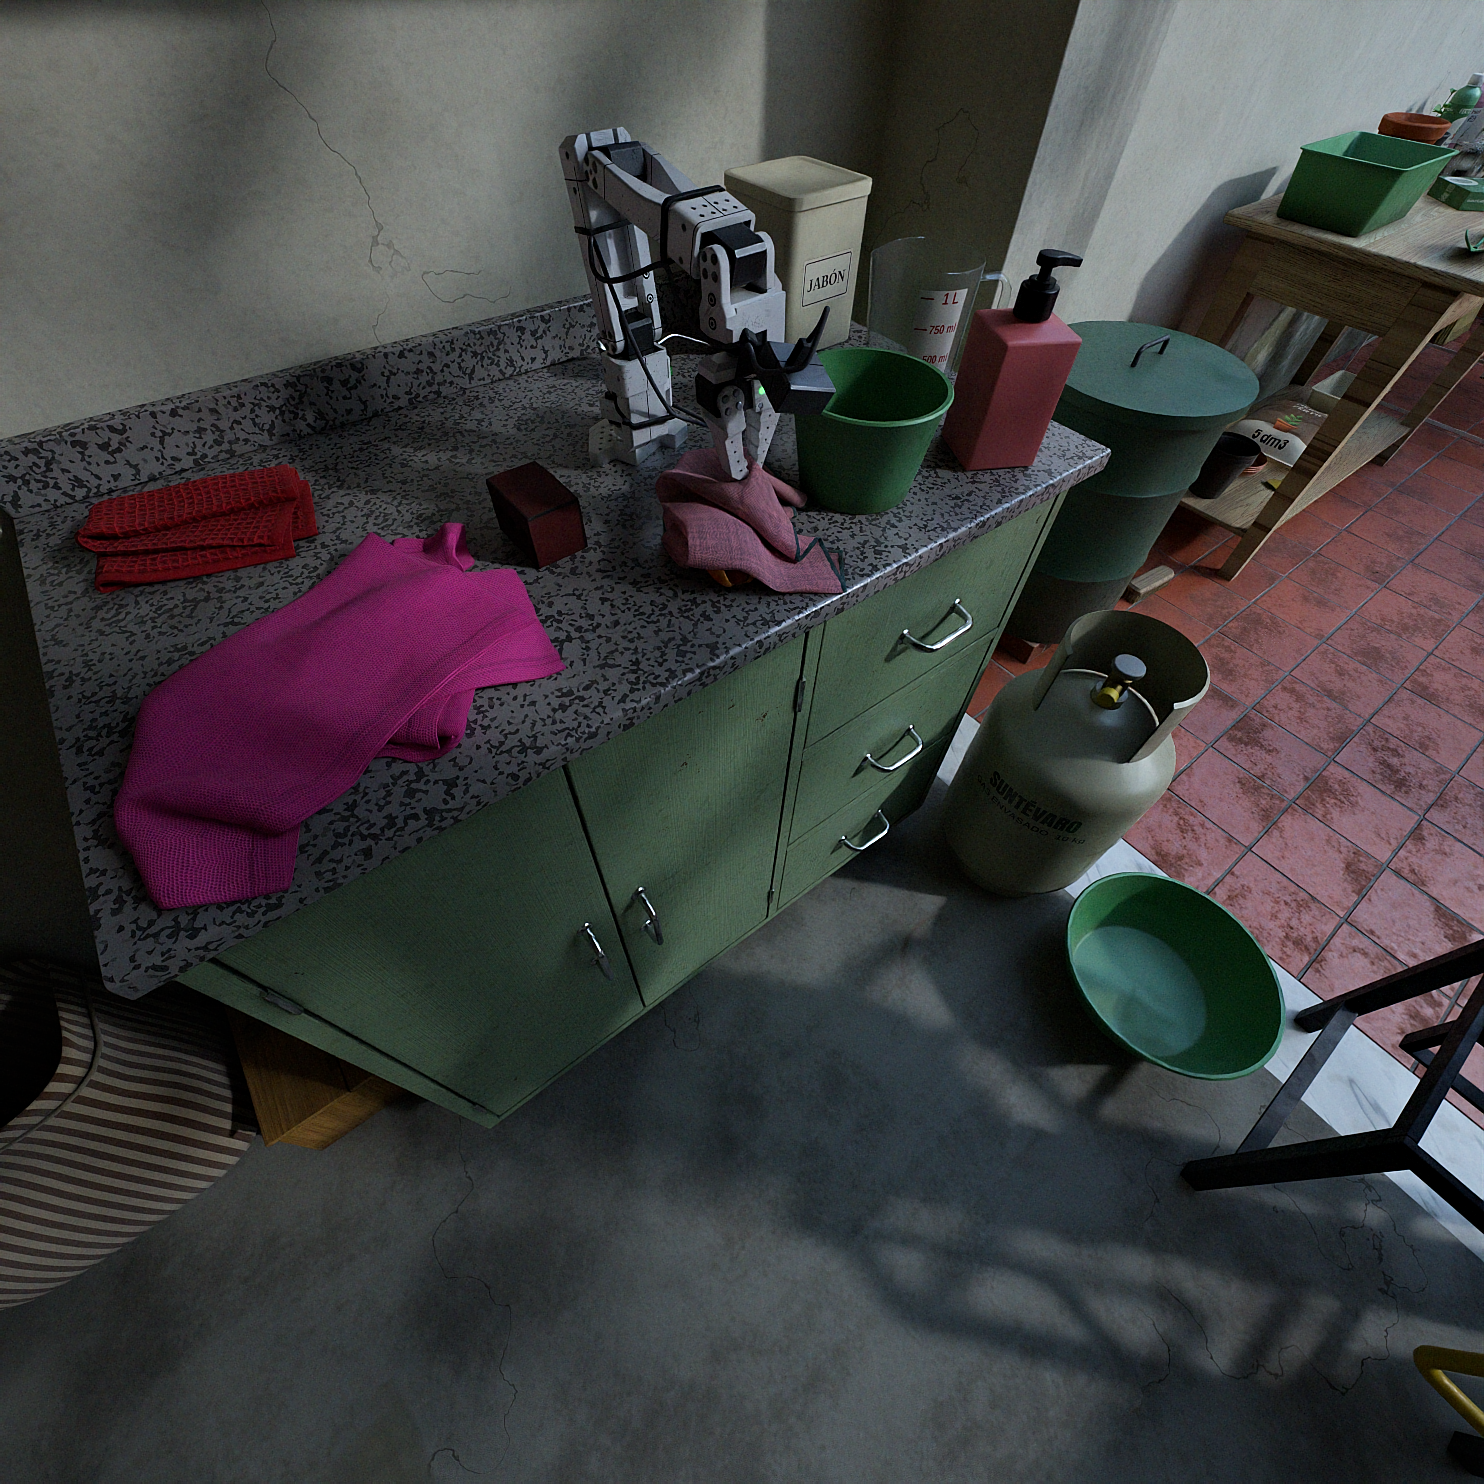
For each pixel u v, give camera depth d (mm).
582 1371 913
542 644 525
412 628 509
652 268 479
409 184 645
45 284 546
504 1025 786
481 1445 868
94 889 397
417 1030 664
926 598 741
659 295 847
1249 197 1616
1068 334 605
